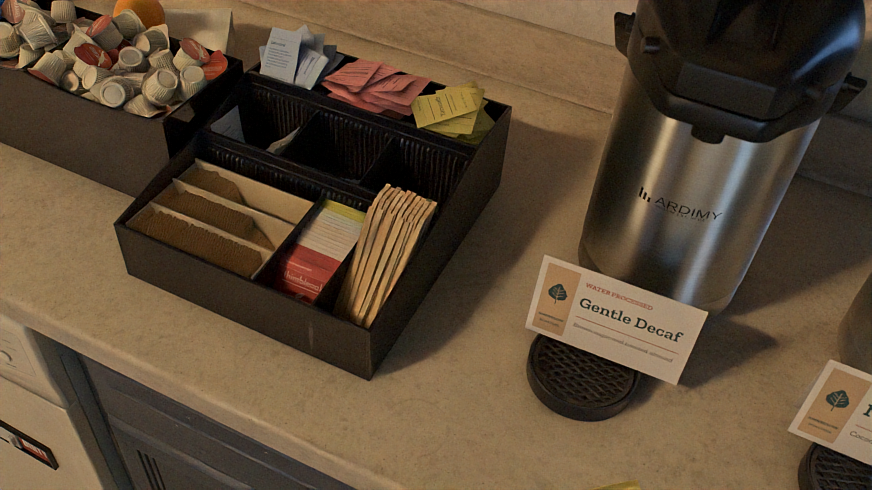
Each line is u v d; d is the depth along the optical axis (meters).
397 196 0.751
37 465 1.099
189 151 0.820
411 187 0.869
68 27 0.876
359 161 0.876
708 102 0.562
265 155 0.805
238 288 0.725
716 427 0.713
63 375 0.873
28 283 0.785
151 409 0.817
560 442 0.692
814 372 0.766
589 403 0.700
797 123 0.599
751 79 0.540
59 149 0.892
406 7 1.104
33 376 0.857
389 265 0.735
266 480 0.800
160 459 0.899
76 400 0.913
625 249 0.744
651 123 0.655
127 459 0.951
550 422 0.707
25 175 0.901
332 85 0.849
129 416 0.865
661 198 0.684
